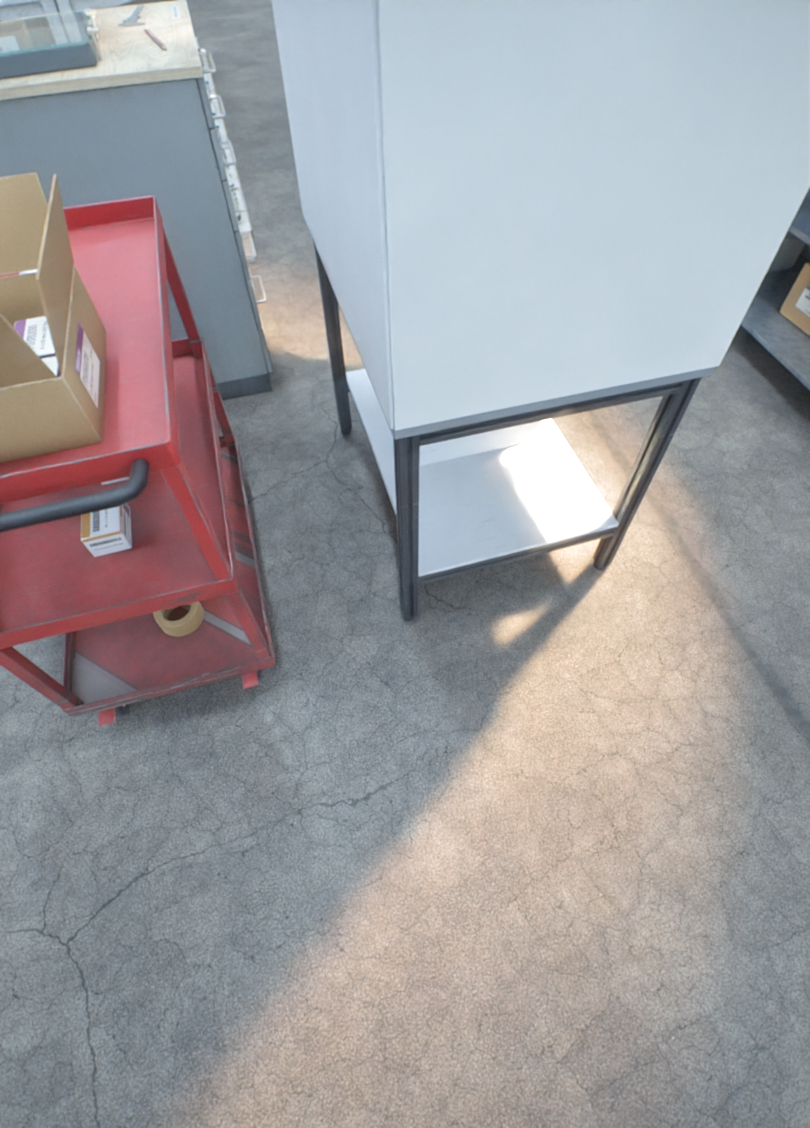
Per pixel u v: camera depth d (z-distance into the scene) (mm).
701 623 1623
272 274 2672
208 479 1278
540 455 1675
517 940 1193
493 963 1170
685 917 1216
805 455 2007
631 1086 1060
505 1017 1119
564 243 810
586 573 1719
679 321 993
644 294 924
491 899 1236
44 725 1449
